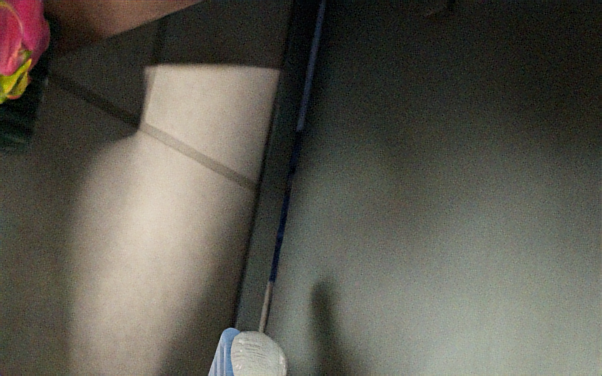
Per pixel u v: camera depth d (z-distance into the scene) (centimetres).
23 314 64.7
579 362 52.7
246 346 16.9
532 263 57.5
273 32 82.2
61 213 67.2
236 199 78.2
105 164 69.9
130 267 70.8
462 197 64.1
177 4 52.3
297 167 81.9
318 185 78.5
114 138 70.5
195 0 51.3
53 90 67.3
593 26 59.0
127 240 70.8
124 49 71.6
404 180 69.6
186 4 52.0
